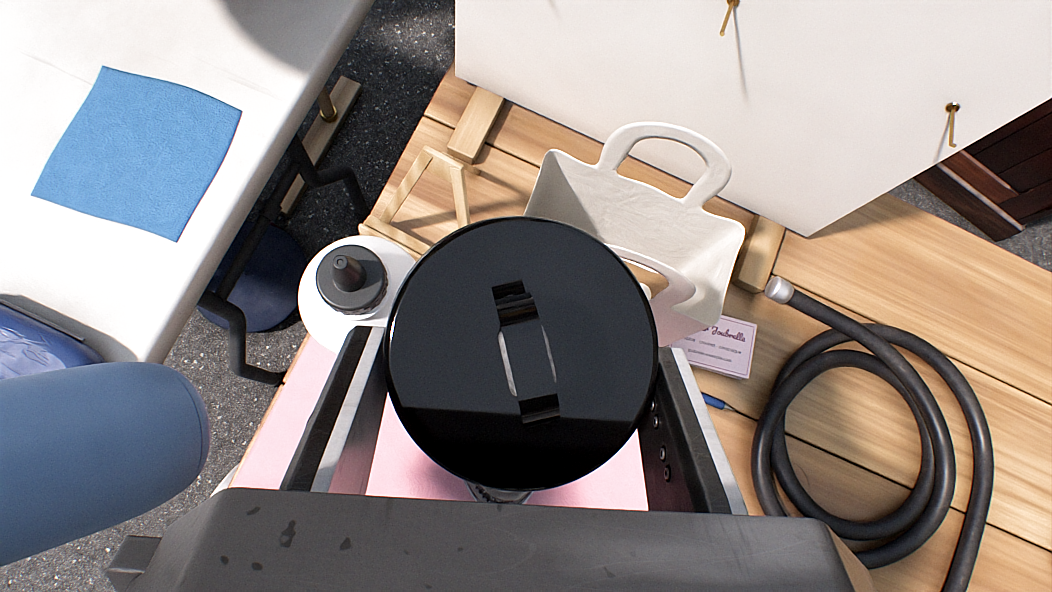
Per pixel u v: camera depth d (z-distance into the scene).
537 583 0.083
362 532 0.087
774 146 0.531
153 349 0.568
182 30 0.631
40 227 0.572
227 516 0.086
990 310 0.676
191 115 0.612
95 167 0.590
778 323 0.641
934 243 0.685
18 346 0.507
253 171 0.611
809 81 0.445
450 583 0.082
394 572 0.082
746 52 0.445
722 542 0.091
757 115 0.503
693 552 0.089
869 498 0.614
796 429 0.620
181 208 0.591
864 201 0.549
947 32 0.362
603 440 0.140
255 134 0.617
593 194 0.527
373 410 0.142
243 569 0.080
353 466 0.124
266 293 1.246
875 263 0.670
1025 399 0.658
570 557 0.087
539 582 0.083
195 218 0.592
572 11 0.479
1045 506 0.635
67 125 0.596
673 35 0.459
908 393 0.627
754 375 0.626
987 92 0.388
